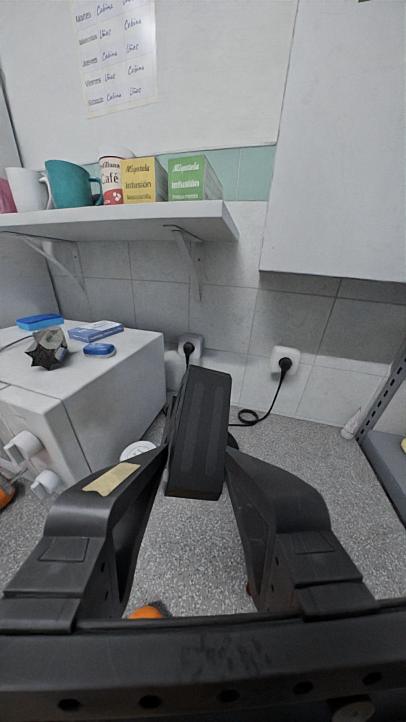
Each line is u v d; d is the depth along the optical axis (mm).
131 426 447
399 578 281
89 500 56
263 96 342
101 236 468
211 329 588
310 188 281
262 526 82
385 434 548
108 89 396
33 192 374
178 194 301
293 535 54
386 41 202
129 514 85
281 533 55
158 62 358
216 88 354
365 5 195
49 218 324
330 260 314
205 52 335
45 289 644
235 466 94
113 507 56
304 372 566
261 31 306
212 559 298
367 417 551
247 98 349
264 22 301
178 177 291
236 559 300
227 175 413
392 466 450
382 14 194
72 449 285
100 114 421
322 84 230
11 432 290
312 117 246
